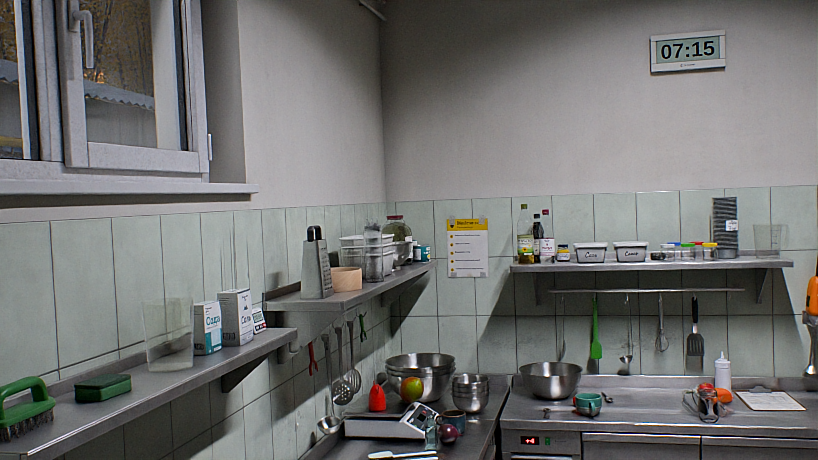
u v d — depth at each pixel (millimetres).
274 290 2559
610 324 3766
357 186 3523
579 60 3735
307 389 2846
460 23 3862
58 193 1512
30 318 1467
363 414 3065
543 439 3285
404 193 3976
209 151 2373
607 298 3763
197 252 2090
